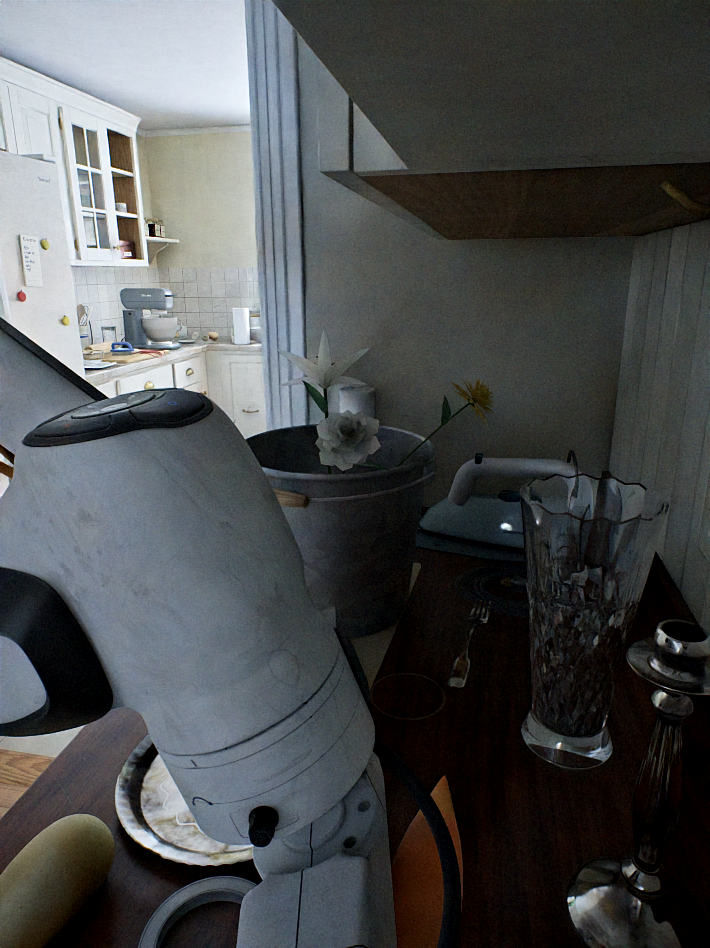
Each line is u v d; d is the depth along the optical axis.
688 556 0.701
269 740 0.241
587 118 0.232
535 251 1.111
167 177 4.530
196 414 0.238
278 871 0.283
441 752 0.615
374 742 0.282
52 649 0.237
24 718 0.251
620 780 0.579
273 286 1.209
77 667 0.241
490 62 0.169
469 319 1.166
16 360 0.354
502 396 1.194
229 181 4.451
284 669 0.246
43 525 0.231
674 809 0.411
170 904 0.458
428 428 1.240
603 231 0.905
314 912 0.247
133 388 3.344
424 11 0.135
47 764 1.858
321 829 0.293
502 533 1.038
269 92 1.115
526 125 0.242
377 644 0.792
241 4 2.382
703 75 0.182
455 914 0.224
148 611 0.224
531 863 0.499
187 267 4.682
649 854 0.426
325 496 0.716
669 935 0.426
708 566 0.638
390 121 0.233
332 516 0.726
